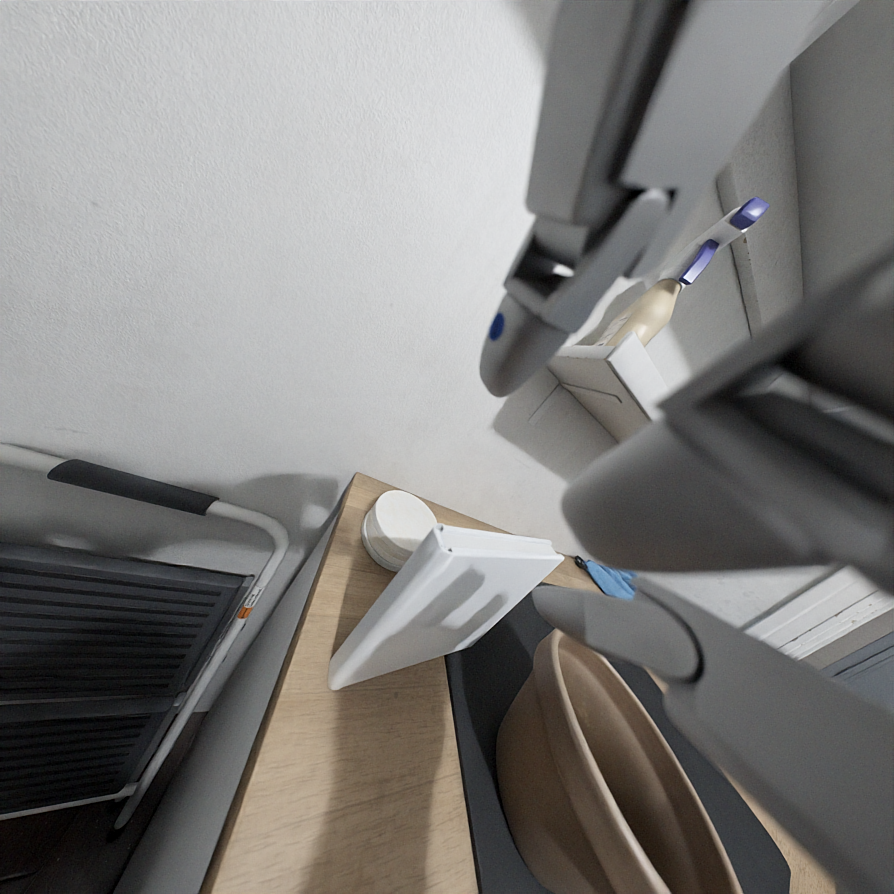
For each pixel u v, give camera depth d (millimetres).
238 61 164
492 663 212
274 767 104
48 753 288
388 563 229
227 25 156
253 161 187
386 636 123
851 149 247
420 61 184
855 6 192
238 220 201
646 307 244
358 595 193
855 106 227
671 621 51
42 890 341
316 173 199
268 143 185
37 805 304
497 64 195
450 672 183
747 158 261
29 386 216
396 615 115
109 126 163
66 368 216
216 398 259
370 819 108
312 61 172
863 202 270
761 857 213
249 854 86
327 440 314
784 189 288
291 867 88
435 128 204
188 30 153
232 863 83
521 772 131
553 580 443
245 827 89
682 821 120
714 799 236
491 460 403
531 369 65
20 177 163
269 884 84
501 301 62
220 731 266
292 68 171
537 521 521
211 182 187
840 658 911
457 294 271
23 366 208
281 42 165
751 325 400
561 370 312
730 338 409
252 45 162
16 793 290
